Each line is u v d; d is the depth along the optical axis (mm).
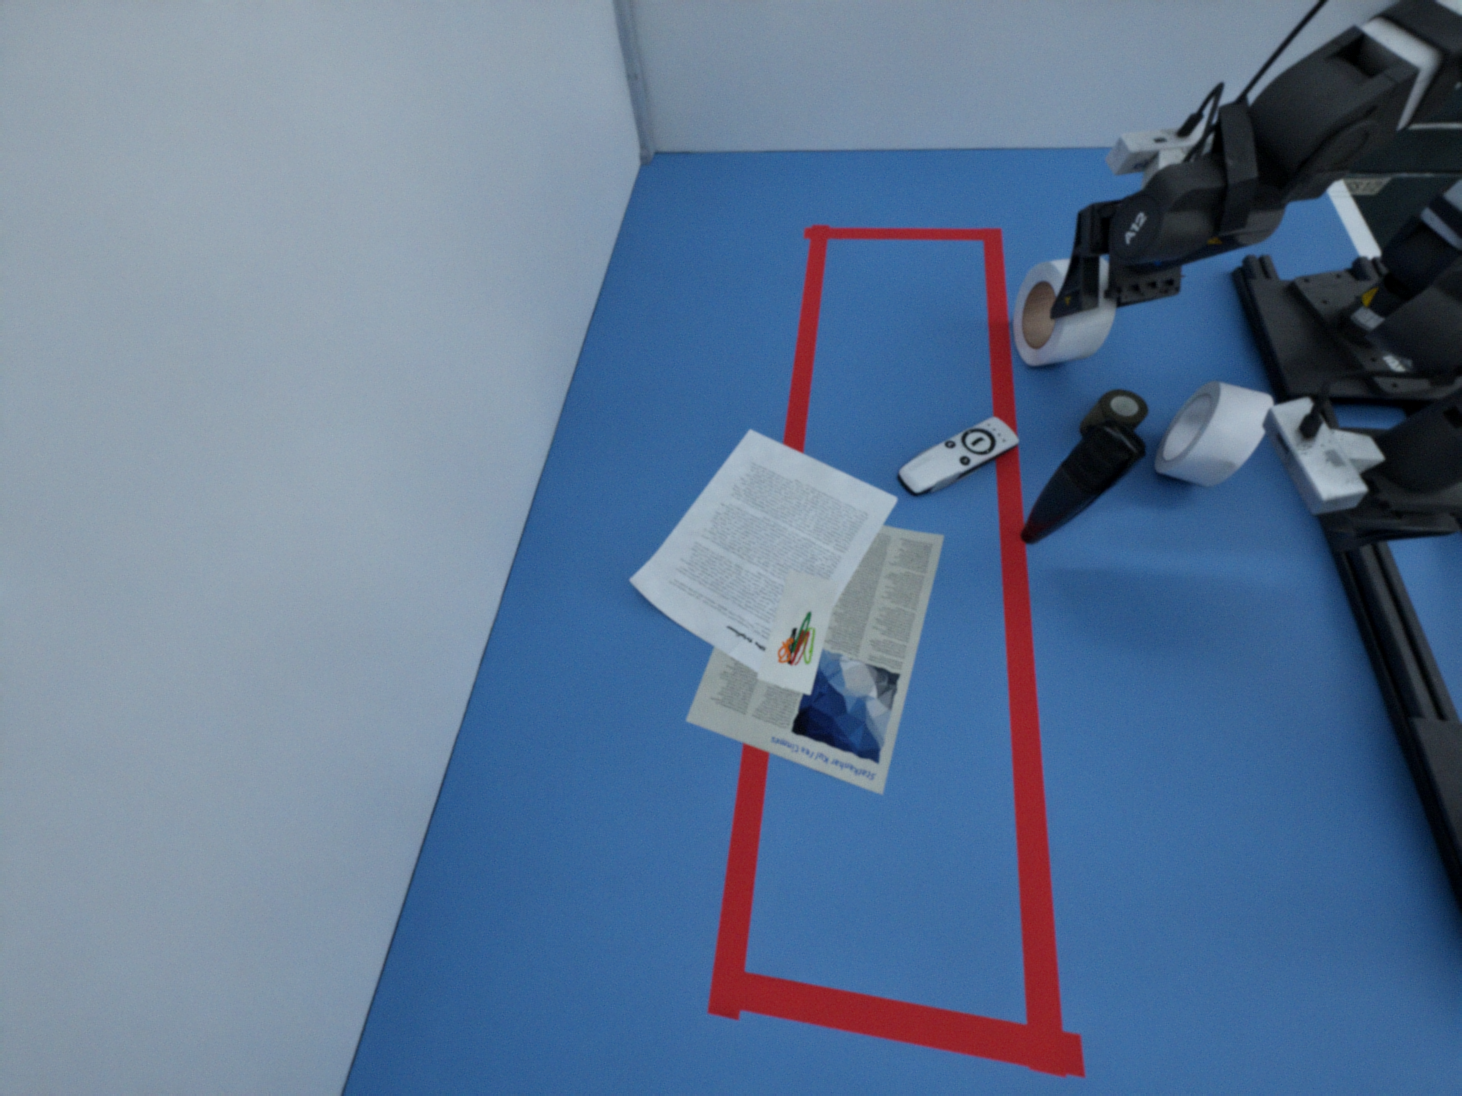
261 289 346
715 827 542
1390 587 559
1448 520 438
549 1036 483
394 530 480
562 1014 489
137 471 290
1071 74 853
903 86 895
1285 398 682
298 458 382
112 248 271
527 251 656
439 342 516
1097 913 487
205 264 313
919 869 513
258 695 368
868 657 600
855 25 835
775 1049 466
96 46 258
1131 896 491
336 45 382
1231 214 450
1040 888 499
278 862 395
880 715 573
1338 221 816
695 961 497
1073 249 600
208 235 313
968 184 922
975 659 590
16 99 235
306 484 390
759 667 604
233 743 354
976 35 827
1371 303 639
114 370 276
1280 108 418
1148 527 637
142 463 291
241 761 360
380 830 496
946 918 495
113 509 281
